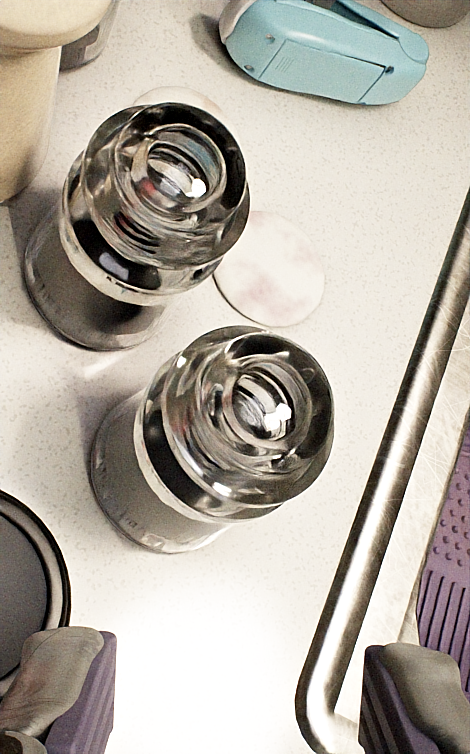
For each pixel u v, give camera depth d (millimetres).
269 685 409
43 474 399
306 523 438
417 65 500
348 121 519
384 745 138
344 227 496
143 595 400
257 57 483
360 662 425
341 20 485
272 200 484
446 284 506
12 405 403
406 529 454
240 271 460
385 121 529
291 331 466
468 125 552
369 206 507
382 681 144
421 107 542
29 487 395
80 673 139
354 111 522
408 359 487
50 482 399
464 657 640
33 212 433
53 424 407
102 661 145
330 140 510
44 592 280
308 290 471
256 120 495
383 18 502
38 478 398
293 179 493
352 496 451
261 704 405
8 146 383
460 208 531
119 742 379
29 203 433
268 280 464
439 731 128
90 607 390
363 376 474
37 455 400
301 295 469
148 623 397
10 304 416
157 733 385
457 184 535
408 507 458
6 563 278
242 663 407
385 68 492
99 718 141
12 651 272
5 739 118
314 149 504
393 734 132
